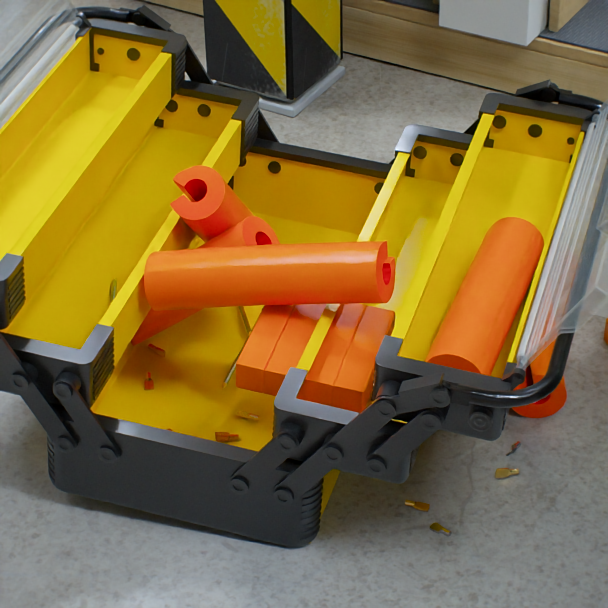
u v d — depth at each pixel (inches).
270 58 73.70
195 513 53.06
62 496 55.08
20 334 55.30
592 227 54.30
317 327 53.40
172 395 58.35
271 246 53.88
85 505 54.71
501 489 54.96
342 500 54.67
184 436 52.03
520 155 61.73
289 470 51.07
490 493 54.82
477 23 73.65
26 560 52.73
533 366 57.01
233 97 64.26
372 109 75.19
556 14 73.51
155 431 52.14
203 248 54.92
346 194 65.77
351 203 65.94
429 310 54.01
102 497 53.81
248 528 52.79
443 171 63.60
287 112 74.69
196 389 58.67
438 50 76.63
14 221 56.70
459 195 56.00
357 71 78.06
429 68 77.38
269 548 52.96
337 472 55.25
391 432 49.50
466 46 75.75
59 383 51.27
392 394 48.29
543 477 55.39
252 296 53.74
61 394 51.47
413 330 53.14
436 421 47.97
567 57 73.40
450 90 76.45
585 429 57.30
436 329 53.24
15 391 52.68
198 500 52.71
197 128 65.56
